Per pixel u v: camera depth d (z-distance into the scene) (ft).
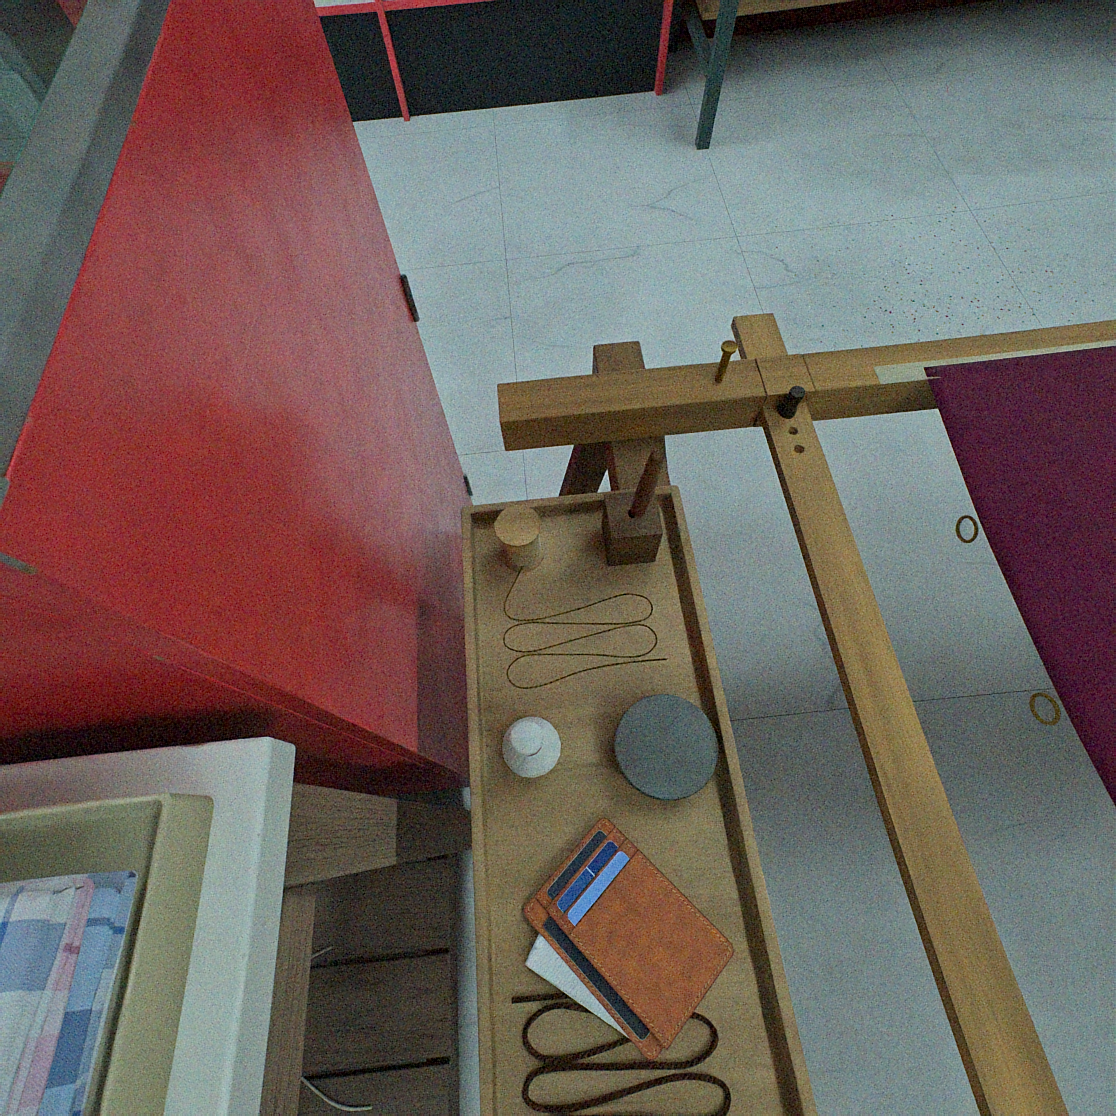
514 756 1.290
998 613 3.371
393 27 5.164
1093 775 2.993
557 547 1.591
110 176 0.612
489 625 1.505
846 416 1.752
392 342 1.809
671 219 4.962
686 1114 1.083
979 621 3.356
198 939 0.717
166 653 0.677
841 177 5.094
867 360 1.667
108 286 0.589
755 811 2.985
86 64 0.648
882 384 1.632
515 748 1.189
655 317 4.482
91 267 0.569
